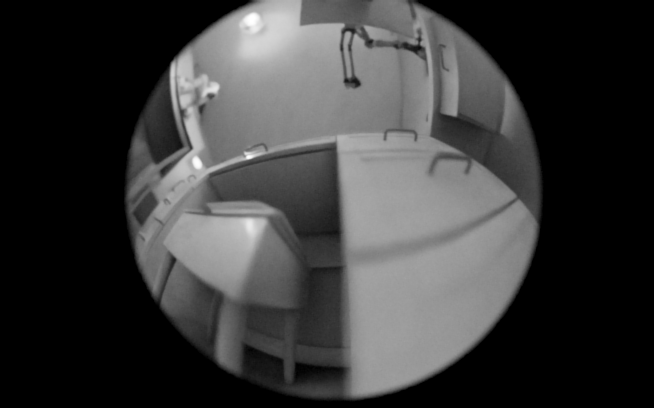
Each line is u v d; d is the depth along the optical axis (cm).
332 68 115.9
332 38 79.7
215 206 20.1
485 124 19.4
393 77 117.7
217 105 123.8
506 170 21.0
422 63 61.9
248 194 43.3
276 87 129.2
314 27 62.7
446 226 7.7
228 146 182.5
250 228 15.0
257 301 9.4
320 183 40.4
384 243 8.0
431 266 5.7
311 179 39.4
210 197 38.6
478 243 5.2
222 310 6.0
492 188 9.7
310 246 54.7
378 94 139.8
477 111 17.8
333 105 154.8
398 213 10.0
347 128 178.5
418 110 113.0
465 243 5.8
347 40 81.8
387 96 140.2
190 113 50.6
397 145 26.0
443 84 20.7
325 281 43.2
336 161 35.4
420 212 9.6
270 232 16.6
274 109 152.6
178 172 156.4
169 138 30.1
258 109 148.3
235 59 75.2
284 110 155.6
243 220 16.3
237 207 19.5
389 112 157.0
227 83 102.4
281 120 165.8
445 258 5.7
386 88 131.7
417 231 8.1
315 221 53.3
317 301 36.2
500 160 24.6
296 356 15.0
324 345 20.5
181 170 167.1
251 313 28.4
